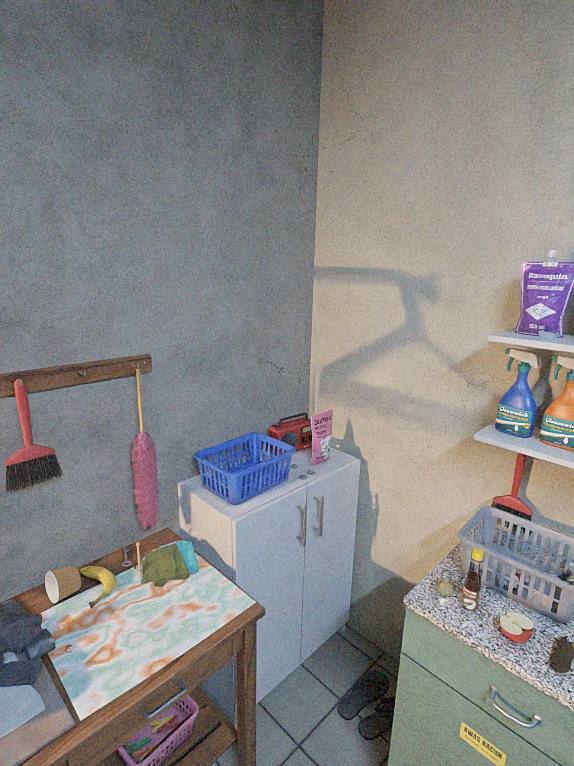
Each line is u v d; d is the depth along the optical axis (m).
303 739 1.615
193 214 1.431
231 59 1.415
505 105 1.271
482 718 1.071
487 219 1.359
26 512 1.246
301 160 1.717
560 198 1.215
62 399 1.254
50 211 1.136
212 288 1.542
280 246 1.730
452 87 1.366
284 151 1.647
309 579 1.745
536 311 1.188
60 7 1.063
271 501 1.502
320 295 1.895
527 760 1.005
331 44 1.645
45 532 1.297
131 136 1.242
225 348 1.638
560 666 0.977
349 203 1.709
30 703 0.950
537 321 1.189
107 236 1.251
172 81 1.293
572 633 1.070
